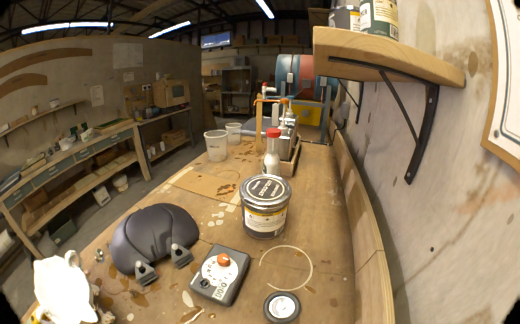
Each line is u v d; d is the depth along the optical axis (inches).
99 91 56.93
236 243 13.38
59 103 34.91
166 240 11.13
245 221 13.72
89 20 57.71
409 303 4.03
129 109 71.55
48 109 29.31
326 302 8.09
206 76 218.51
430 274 3.81
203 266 9.78
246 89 195.88
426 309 2.65
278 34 172.37
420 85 7.48
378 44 4.56
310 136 41.31
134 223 11.04
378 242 8.68
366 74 11.67
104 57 52.78
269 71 193.02
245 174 24.19
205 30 192.28
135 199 62.65
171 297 7.80
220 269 9.74
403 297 4.79
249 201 12.04
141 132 72.05
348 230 14.41
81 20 49.85
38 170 19.03
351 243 12.88
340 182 22.52
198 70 138.44
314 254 12.26
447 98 4.88
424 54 3.85
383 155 13.69
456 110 4.26
